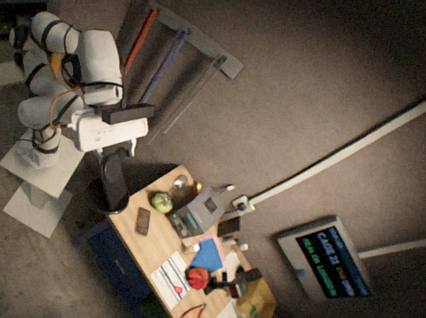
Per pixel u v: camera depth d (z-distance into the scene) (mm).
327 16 282
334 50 303
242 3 474
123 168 1494
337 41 287
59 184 935
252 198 700
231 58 592
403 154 211
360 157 315
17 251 1394
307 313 500
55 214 1613
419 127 170
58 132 808
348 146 338
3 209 1525
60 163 997
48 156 906
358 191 331
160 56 879
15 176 1713
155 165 1192
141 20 872
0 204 1551
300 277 510
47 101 663
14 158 948
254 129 624
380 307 253
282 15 387
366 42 226
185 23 683
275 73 487
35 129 714
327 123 386
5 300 1183
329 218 419
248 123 639
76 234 1577
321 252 433
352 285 328
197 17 640
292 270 570
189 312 594
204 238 783
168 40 803
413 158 190
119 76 407
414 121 177
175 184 901
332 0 253
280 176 576
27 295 1241
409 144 195
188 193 909
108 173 421
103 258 1341
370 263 298
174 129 979
